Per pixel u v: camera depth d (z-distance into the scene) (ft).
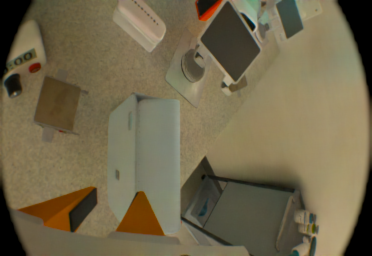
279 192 3.038
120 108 0.606
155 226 0.255
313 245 2.791
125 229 0.239
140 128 0.458
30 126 0.616
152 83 0.969
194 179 4.847
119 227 0.242
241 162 3.792
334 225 2.762
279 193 3.023
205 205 4.591
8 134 0.559
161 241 0.206
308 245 2.767
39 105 0.568
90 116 0.766
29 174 0.603
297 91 2.212
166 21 1.051
